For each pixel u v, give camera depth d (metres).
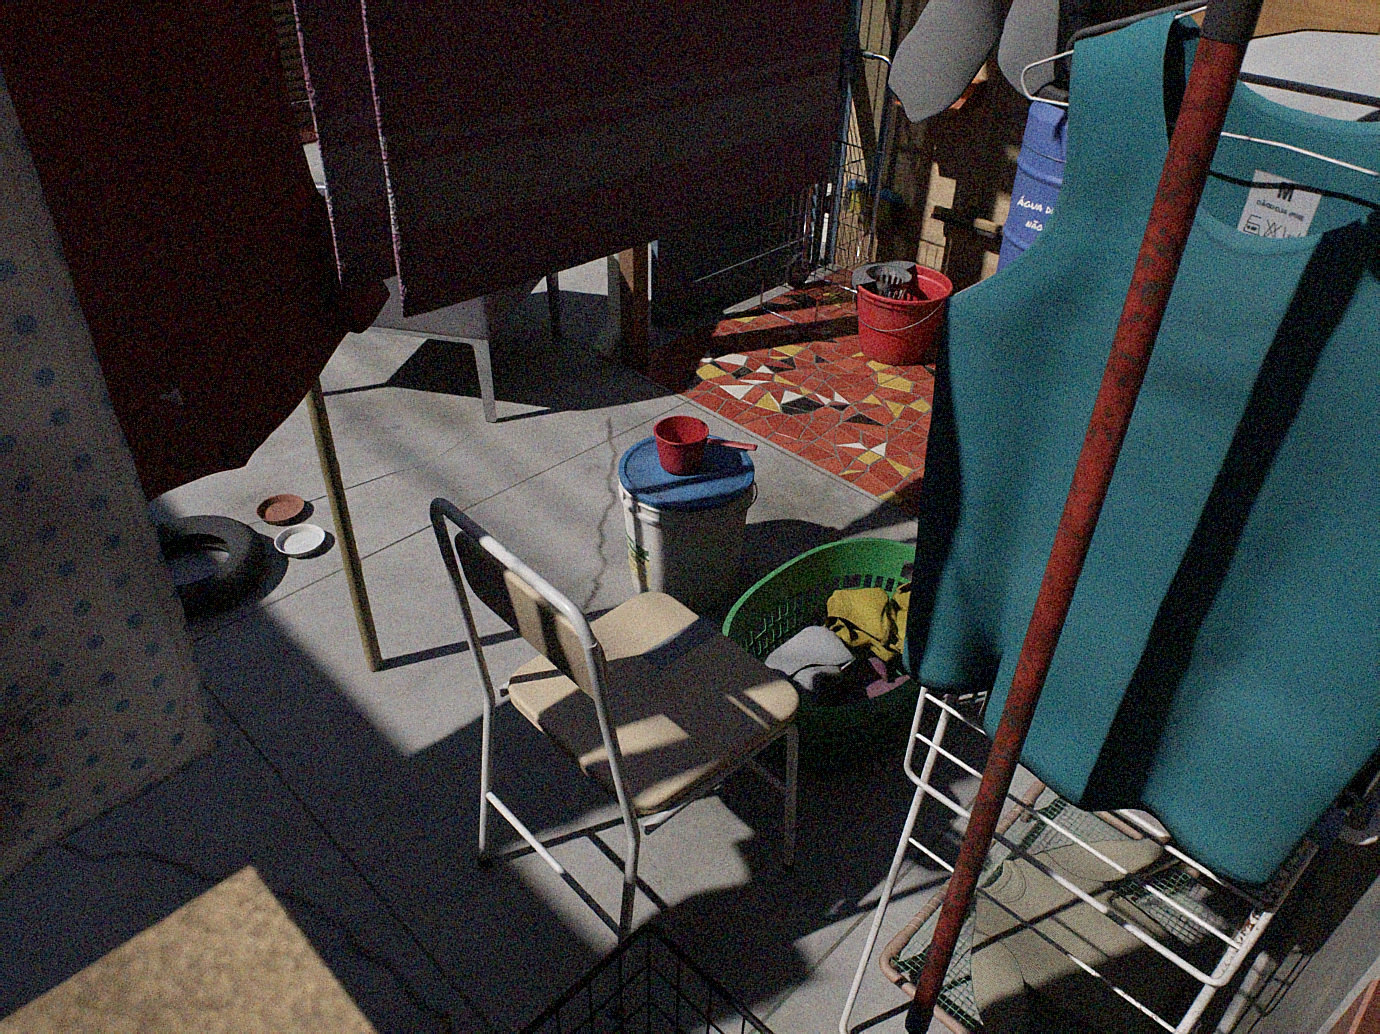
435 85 0.580
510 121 0.631
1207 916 1.849
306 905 1.827
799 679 2.060
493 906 1.837
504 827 1.977
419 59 0.565
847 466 3.047
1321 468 0.691
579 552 2.680
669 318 3.776
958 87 0.996
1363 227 0.602
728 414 3.274
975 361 0.863
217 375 1.170
